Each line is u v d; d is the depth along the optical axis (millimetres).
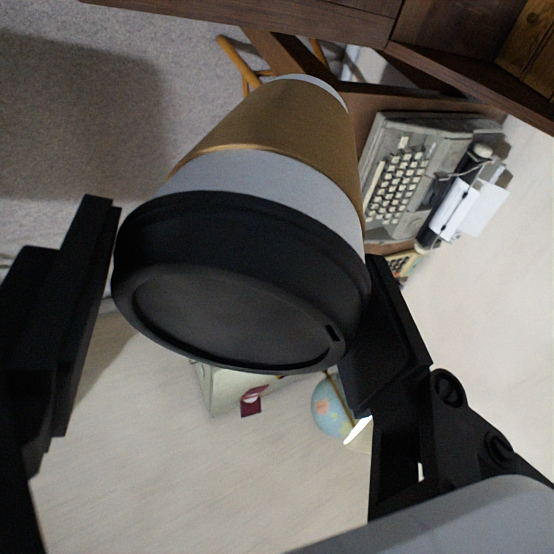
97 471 1096
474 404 1030
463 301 1010
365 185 648
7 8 723
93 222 62
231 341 89
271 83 125
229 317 79
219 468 1224
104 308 1472
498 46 570
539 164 768
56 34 802
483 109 725
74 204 1130
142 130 1085
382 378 88
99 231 62
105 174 1118
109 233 64
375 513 74
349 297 77
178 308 78
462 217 735
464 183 700
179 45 969
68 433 1139
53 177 1032
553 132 443
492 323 936
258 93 118
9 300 52
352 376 99
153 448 1197
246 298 72
